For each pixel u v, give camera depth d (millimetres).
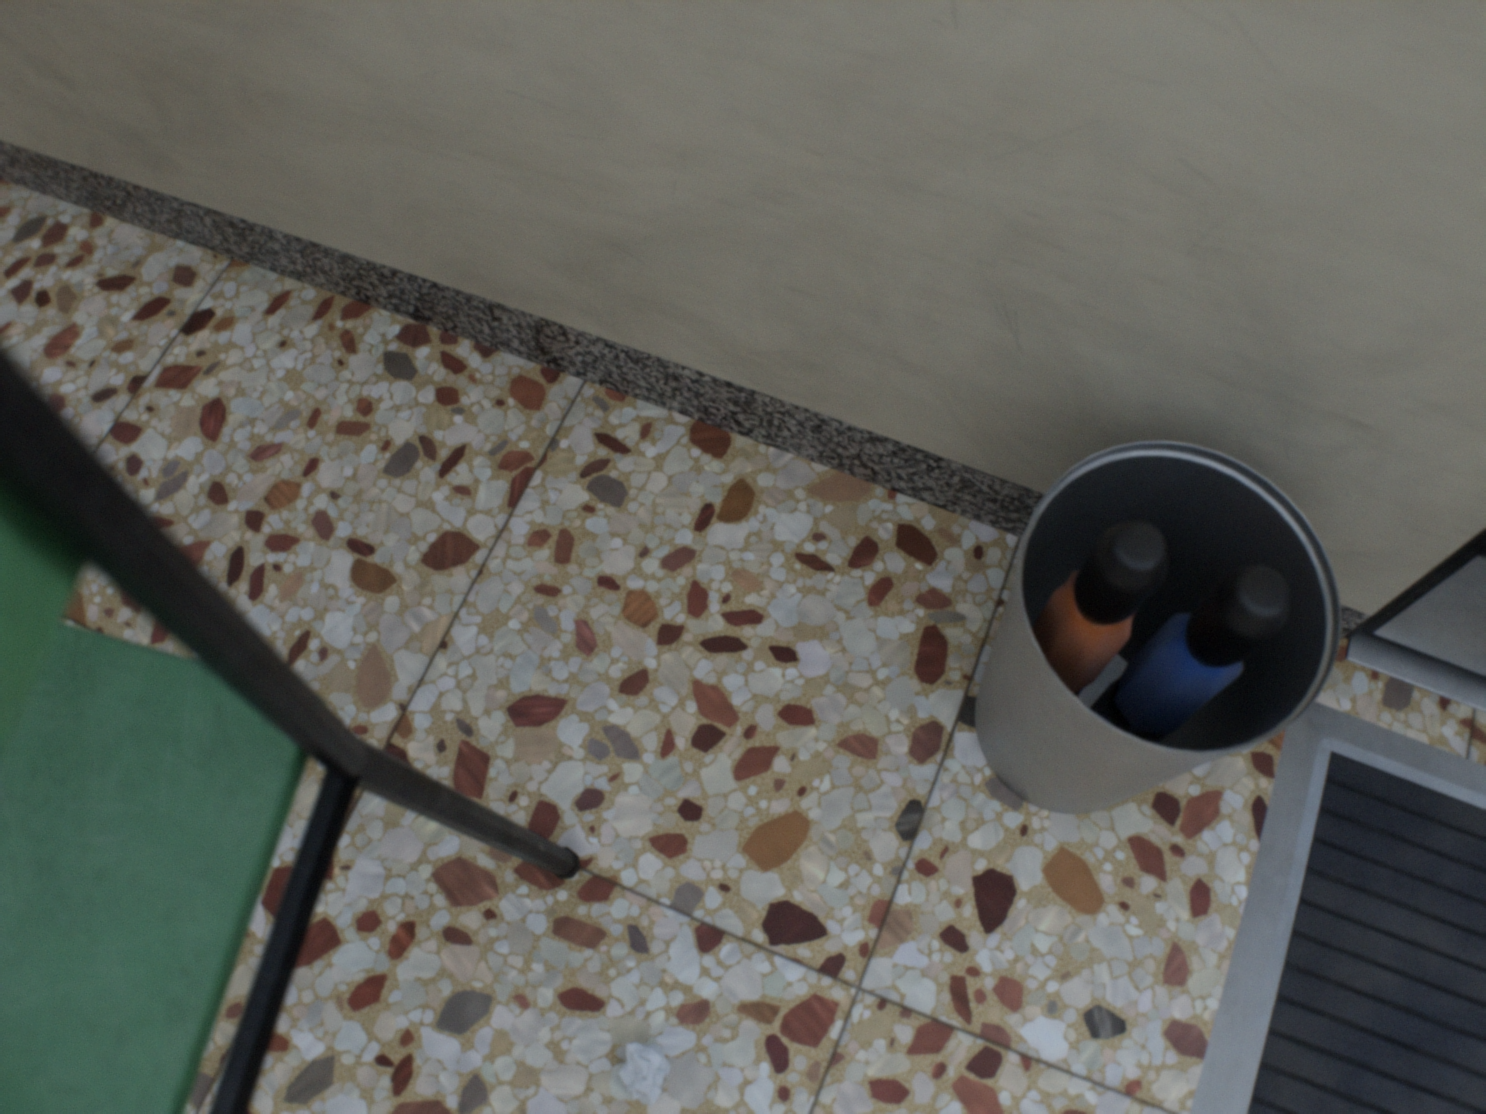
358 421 1091
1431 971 845
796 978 867
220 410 1101
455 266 1009
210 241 1169
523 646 989
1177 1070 827
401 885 902
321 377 1114
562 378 1106
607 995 864
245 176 1014
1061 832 910
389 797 548
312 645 993
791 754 943
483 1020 856
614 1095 831
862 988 862
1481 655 910
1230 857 896
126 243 1201
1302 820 901
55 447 219
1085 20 535
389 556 1028
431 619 1001
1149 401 776
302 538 1038
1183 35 519
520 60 730
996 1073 832
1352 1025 833
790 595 1004
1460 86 477
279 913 470
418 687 974
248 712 489
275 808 472
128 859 462
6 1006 435
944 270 748
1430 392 649
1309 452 747
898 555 1018
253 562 1029
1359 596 871
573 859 891
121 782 476
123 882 457
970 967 866
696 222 812
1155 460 735
